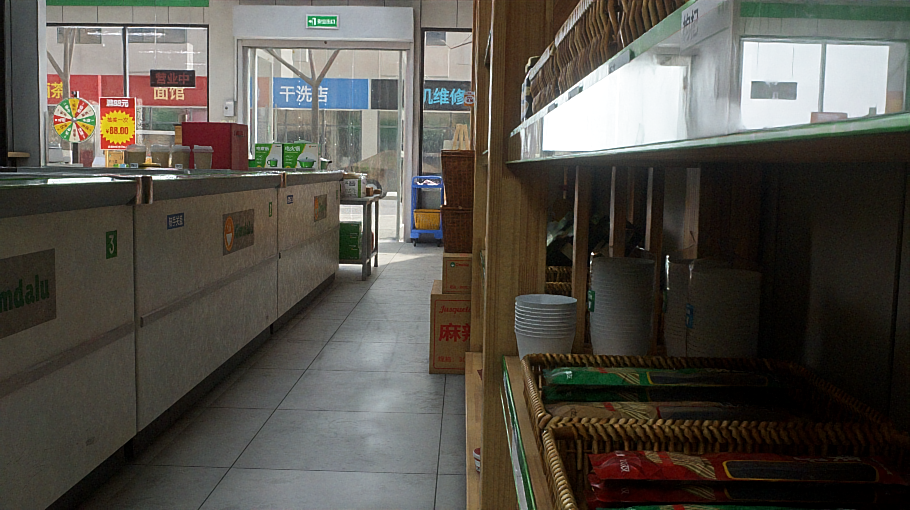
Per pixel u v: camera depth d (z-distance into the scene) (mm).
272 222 4106
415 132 9674
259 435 2742
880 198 1074
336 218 6199
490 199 1486
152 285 2518
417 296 5750
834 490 816
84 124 9639
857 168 1139
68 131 9650
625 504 785
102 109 9687
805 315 1303
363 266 6455
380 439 2731
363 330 4529
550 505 839
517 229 1490
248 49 9672
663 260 2239
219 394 3216
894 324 1038
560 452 863
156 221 2540
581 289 1531
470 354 3421
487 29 3343
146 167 3371
